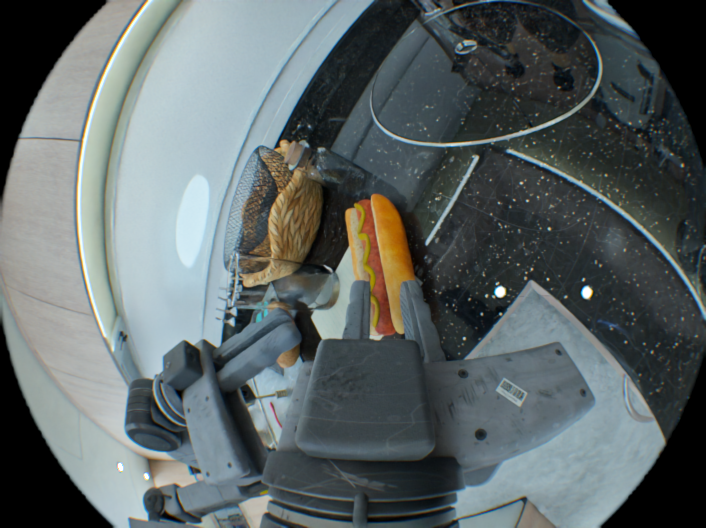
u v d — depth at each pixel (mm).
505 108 147
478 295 162
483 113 167
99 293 264
